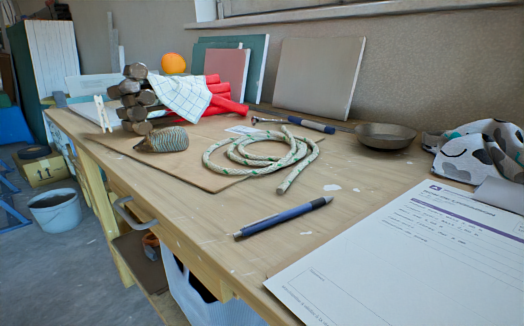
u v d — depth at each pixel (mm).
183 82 673
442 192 367
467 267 245
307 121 661
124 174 437
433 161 470
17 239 1502
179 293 692
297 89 801
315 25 747
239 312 624
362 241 279
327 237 286
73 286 1205
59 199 1663
